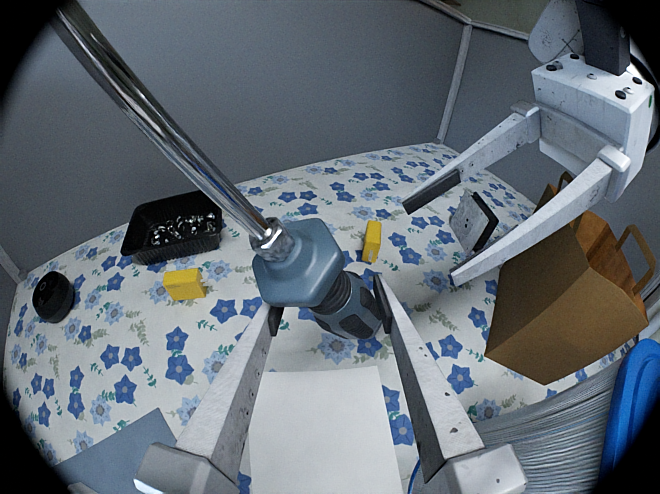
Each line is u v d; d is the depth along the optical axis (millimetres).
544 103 84
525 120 91
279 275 72
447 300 471
